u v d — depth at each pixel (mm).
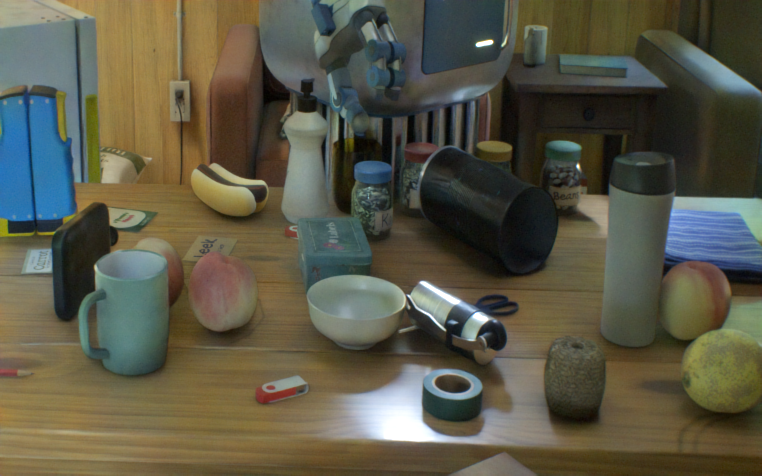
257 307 1393
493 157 1672
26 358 1264
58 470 1207
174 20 4010
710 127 3156
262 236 1613
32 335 1317
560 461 1108
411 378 1230
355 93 1396
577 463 1108
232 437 1117
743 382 1128
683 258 1486
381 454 1114
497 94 4030
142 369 1226
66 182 1585
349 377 1230
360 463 1118
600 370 1136
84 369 1241
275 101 3754
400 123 1718
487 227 1482
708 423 1148
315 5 1362
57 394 1190
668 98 3508
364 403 1179
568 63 3353
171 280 1330
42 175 1581
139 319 1206
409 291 1442
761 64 3628
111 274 1263
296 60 1755
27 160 1574
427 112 1744
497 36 1743
